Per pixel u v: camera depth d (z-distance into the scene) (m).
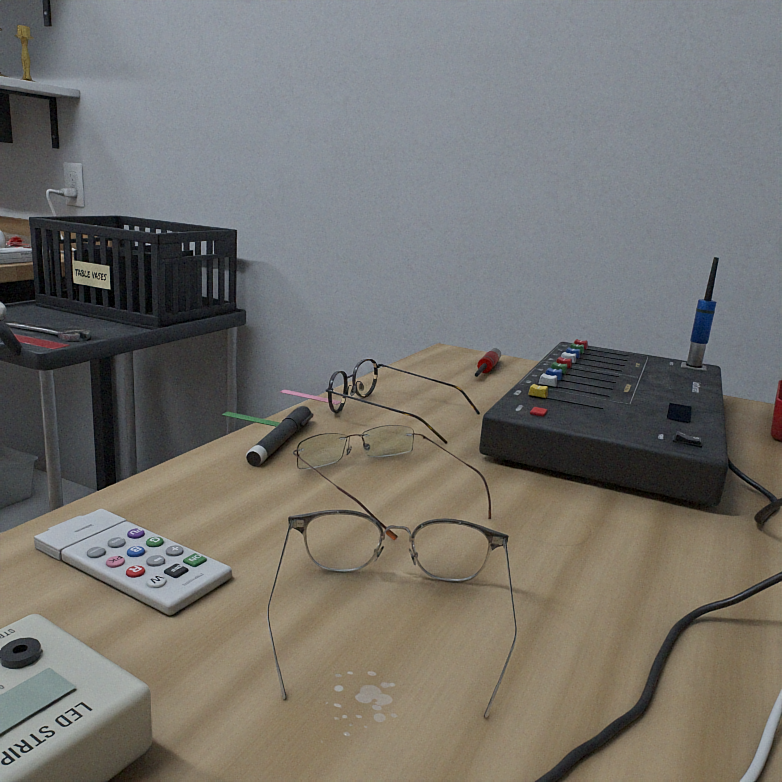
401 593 0.455
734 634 0.439
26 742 0.269
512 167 1.347
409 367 1.005
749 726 0.363
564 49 1.257
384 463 0.661
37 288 1.576
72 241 1.639
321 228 1.570
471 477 0.644
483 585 0.472
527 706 0.365
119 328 1.443
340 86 1.470
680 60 1.179
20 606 0.413
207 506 0.551
